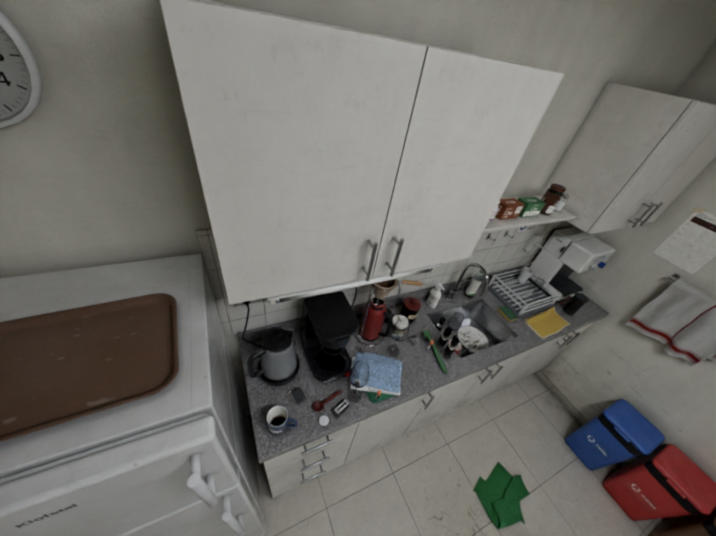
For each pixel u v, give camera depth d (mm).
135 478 522
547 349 1968
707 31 1276
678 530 1585
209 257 978
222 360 945
